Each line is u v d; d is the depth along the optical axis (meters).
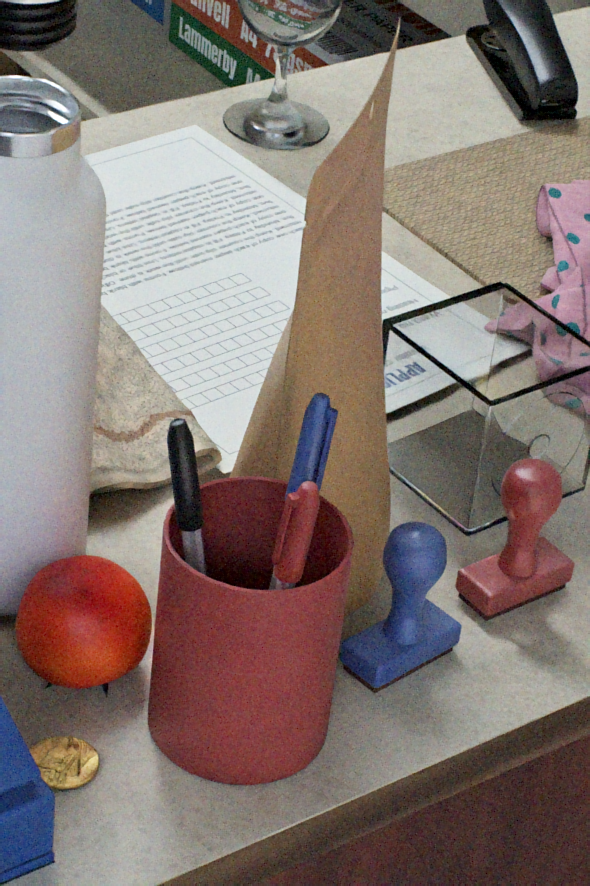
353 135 0.889
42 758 0.922
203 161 1.352
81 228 0.893
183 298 1.224
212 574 0.948
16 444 0.935
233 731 0.905
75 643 0.933
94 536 1.048
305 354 0.909
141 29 2.566
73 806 0.904
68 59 2.487
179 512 0.888
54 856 0.877
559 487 1.003
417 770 0.941
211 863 0.888
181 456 0.873
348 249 0.925
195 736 0.912
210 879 0.892
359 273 0.947
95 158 1.342
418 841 0.987
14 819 0.851
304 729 0.918
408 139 1.403
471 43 1.513
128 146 1.359
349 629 1.011
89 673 0.939
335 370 0.933
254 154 1.367
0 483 0.945
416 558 0.950
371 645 0.978
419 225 1.309
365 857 0.969
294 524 0.852
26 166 0.876
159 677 0.917
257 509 0.934
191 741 0.915
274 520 0.936
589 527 1.091
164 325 1.200
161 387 1.124
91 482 1.047
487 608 1.018
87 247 0.901
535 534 1.018
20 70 2.906
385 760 0.943
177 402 1.116
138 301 1.217
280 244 1.281
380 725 0.961
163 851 0.889
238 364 1.176
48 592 0.940
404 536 0.956
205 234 1.282
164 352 1.179
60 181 0.888
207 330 1.200
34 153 0.874
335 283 0.910
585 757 1.034
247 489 0.928
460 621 1.023
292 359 0.898
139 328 1.195
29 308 0.899
